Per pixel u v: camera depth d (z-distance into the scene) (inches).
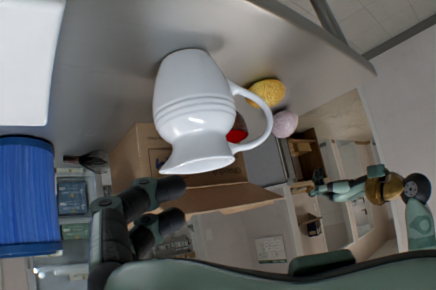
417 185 13.37
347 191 17.84
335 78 20.07
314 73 18.71
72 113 17.04
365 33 72.36
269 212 117.46
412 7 59.89
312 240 156.96
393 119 77.14
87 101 16.09
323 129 175.61
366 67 19.23
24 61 8.80
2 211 15.22
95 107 17.11
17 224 15.46
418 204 13.08
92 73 13.44
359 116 162.31
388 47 76.91
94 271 2.54
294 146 156.96
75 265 65.73
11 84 9.82
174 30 11.86
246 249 124.76
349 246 181.60
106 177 186.50
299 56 16.12
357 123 178.89
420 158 69.51
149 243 4.52
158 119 12.61
